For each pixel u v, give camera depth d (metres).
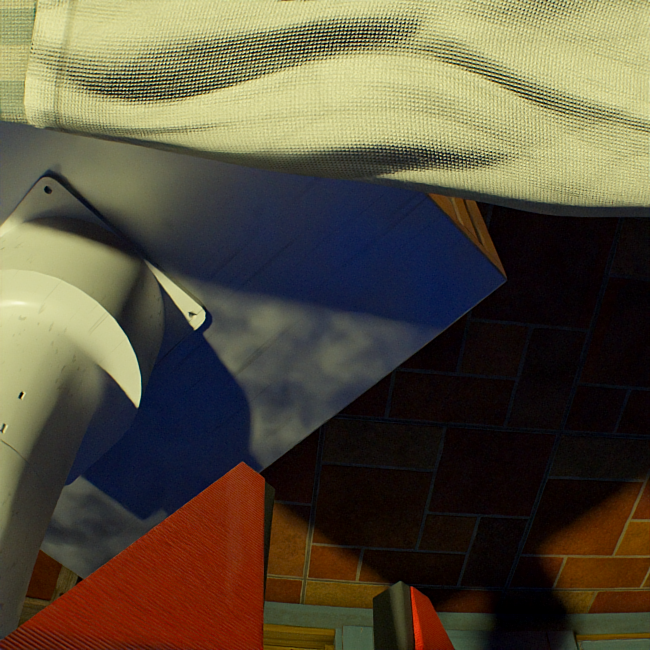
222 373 0.500
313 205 0.443
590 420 1.460
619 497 1.561
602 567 1.668
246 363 0.496
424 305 0.475
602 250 1.284
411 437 1.479
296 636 1.603
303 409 0.513
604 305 1.336
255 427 0.521
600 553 1.645
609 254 1.289
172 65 0.250
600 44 0.246
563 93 0.251
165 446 0.530
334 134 0.259
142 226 0.450
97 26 0.244
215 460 0.535
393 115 0.254
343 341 0.487
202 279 0.467
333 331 0.484
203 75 0.250
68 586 1.612
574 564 1.661
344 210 0.445
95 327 0.397
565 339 1.371
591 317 1.350
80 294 0.387
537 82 0.250
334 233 0.452
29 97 0.254
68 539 0.579
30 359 0.359
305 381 0.502
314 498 1.559
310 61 0.247
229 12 0.243
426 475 1.525
